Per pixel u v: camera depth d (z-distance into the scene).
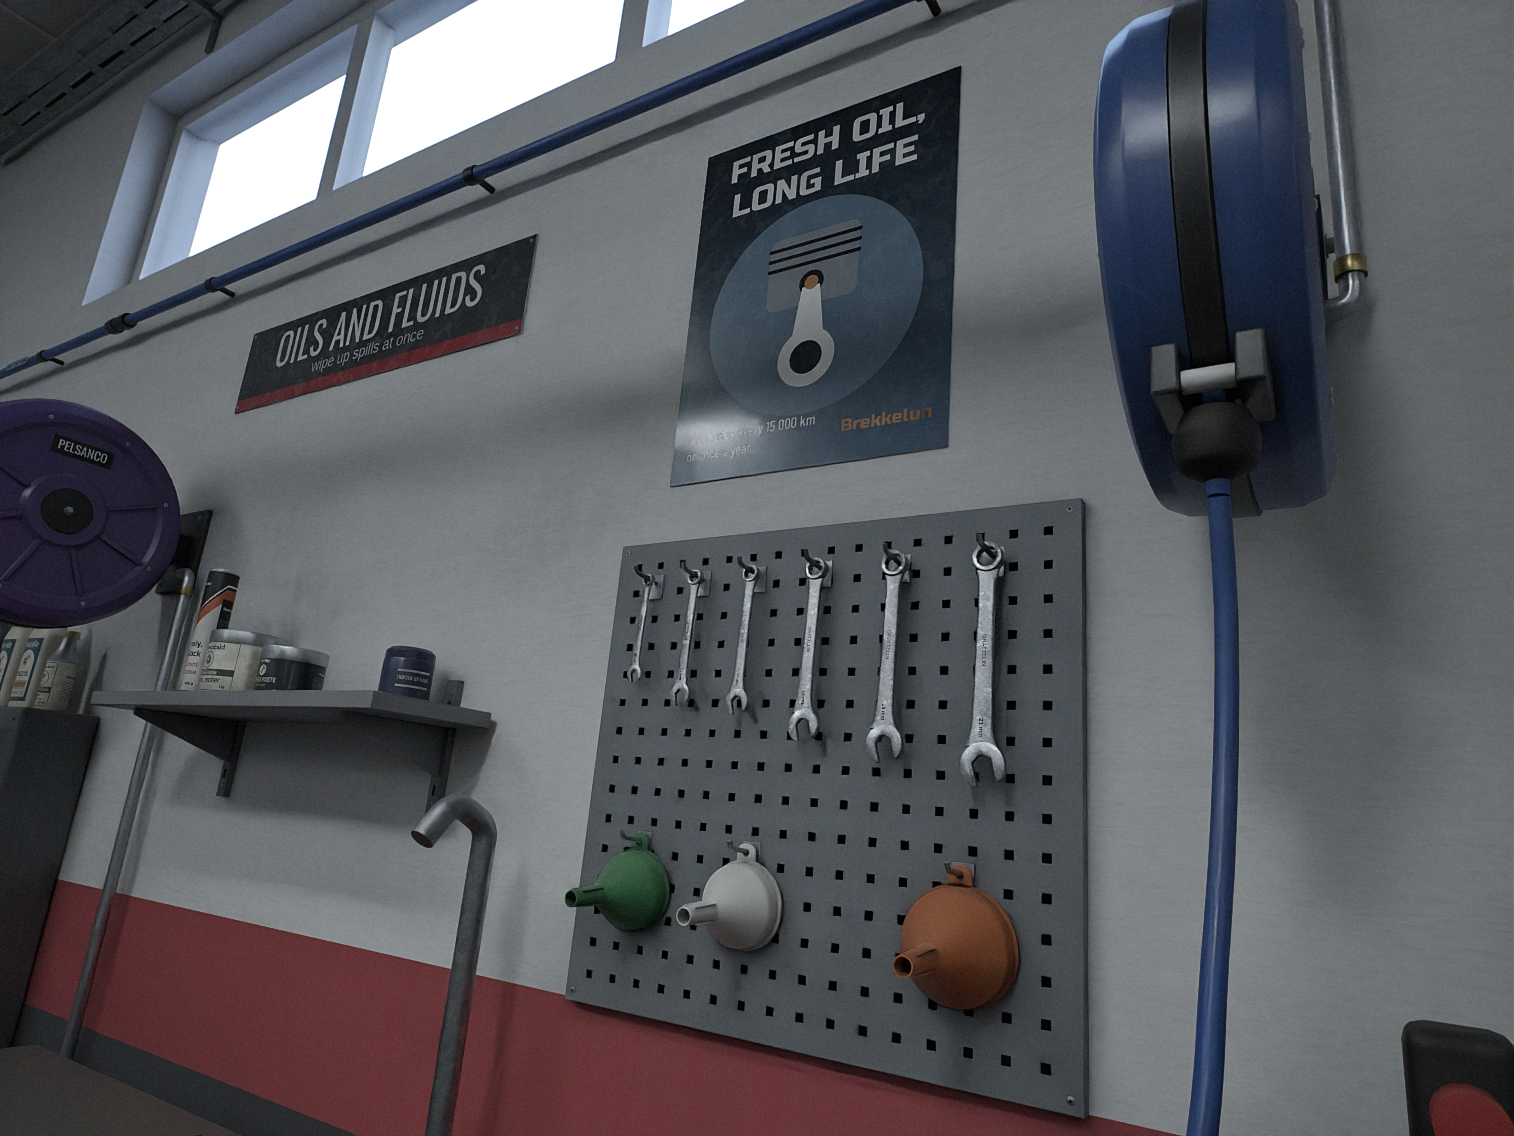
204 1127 1.194
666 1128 1.092
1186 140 0.600
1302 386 0.615
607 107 1.690
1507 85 0.921
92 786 2.005
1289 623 0.894
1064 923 0.910
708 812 1.157
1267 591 0.912
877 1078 0.982
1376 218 0.951
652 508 1.368
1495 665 0.803
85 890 1.906
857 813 1.054
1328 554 0.893
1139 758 0.932
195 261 2.460
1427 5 0.981
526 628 1.438
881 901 1.012
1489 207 0.900
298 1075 1.437
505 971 1.280
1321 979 0.808
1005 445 1.099
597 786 1.259
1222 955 0.495
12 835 1.911
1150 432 0.675
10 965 1.893
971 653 1.034
